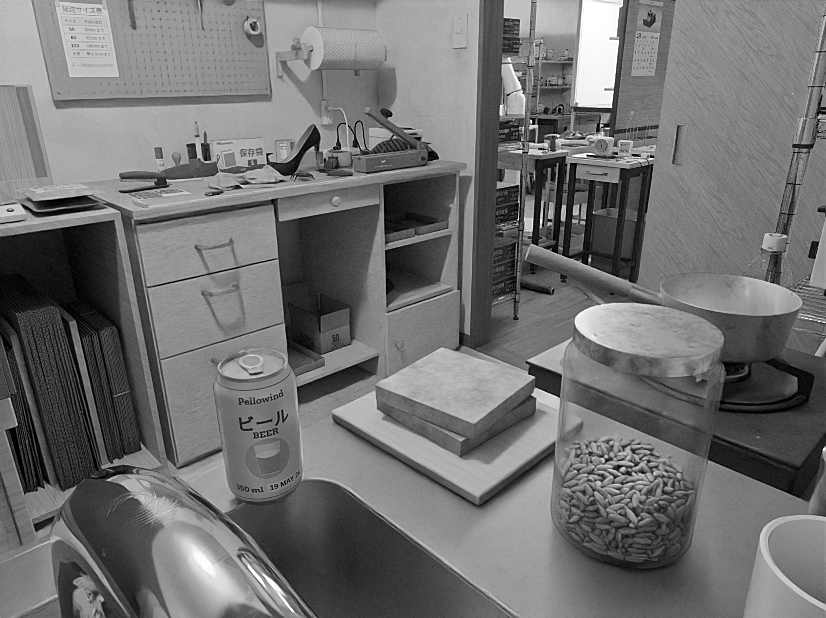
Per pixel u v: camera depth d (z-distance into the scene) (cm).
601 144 339.1
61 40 183.7
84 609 15.9
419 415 58.1
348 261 241.1
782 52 152.7
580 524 45.3
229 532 9.8
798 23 148.8
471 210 250.4
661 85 398.6
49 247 197.6
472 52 229.4
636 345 40.0
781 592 31.7
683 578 43.3
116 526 10.2
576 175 331.9
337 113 261.1
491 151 243.1
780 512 49.7
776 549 36.2
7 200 148.8
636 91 379.0
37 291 168.9
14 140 182.2
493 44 227.9
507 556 45.4
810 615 30.4
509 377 62.1
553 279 362.4
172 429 182.8
